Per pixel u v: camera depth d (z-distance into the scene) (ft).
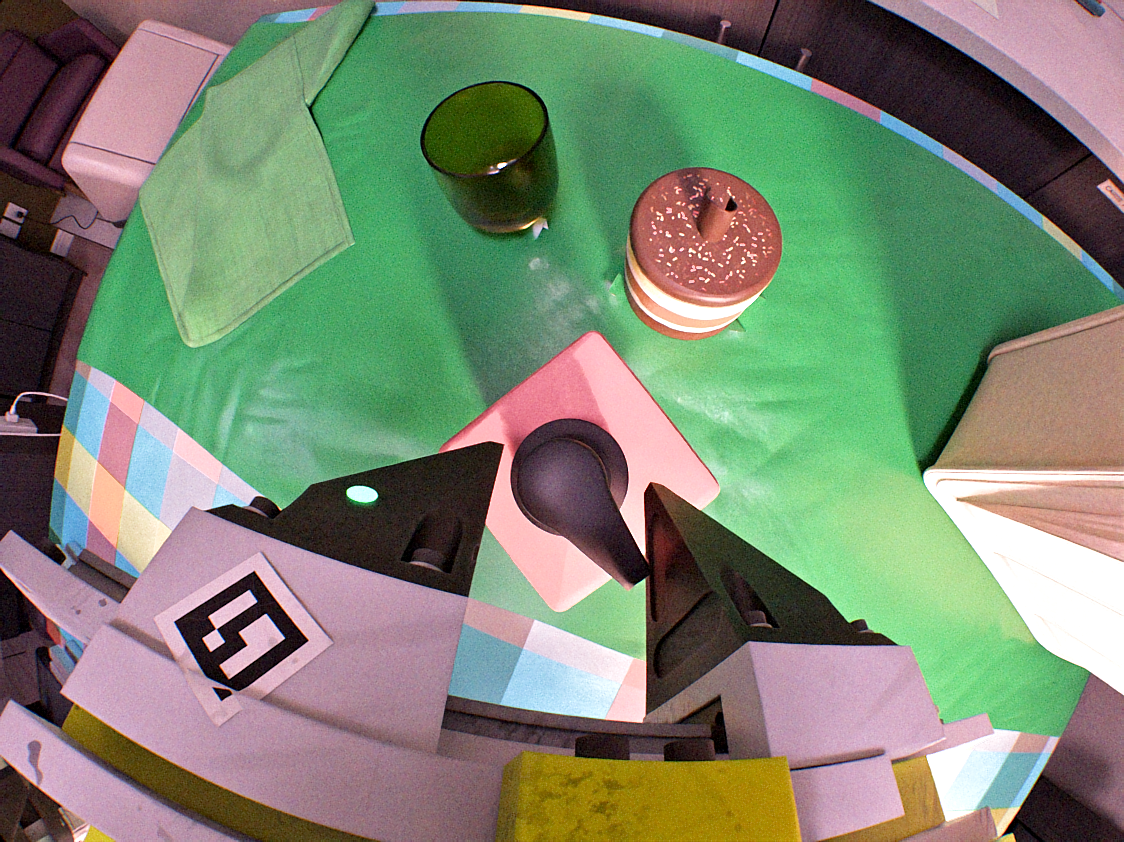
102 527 1.018
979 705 0.772
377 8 1.105
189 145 1.109
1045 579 0.553
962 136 1.102
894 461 0.863
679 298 0.699
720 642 0.213
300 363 0.987
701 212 0.643
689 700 0.220
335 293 0.995
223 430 0.992
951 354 0.869
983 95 0.888
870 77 1.117
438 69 1.042
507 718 0.177
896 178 0.916
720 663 0.206
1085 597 0.432
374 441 0.954
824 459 0.878
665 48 0.995
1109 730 1.529
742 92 0.966
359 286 0.991
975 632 0.799
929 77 0.969
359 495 0.226
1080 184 0.877
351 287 0.992
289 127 1.030
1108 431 0.375
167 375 1.028
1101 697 1.789
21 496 1.893
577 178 0.973
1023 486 0.532
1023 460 0.539
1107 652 0.420
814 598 0.257
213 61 1.628
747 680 0.180
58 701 2.281
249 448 0.980
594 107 0.989
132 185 1.521
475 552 0.230
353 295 0.990
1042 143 0.873
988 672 0.780
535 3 1.361
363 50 1.080
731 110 0.963
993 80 0.811
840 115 0.942
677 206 0.693
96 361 1.067
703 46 0.992
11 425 1.926
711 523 0.341
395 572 0.178
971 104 0.954
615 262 0.932
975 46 0.725
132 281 1.082
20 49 1.919
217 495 0.982
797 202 0.930
